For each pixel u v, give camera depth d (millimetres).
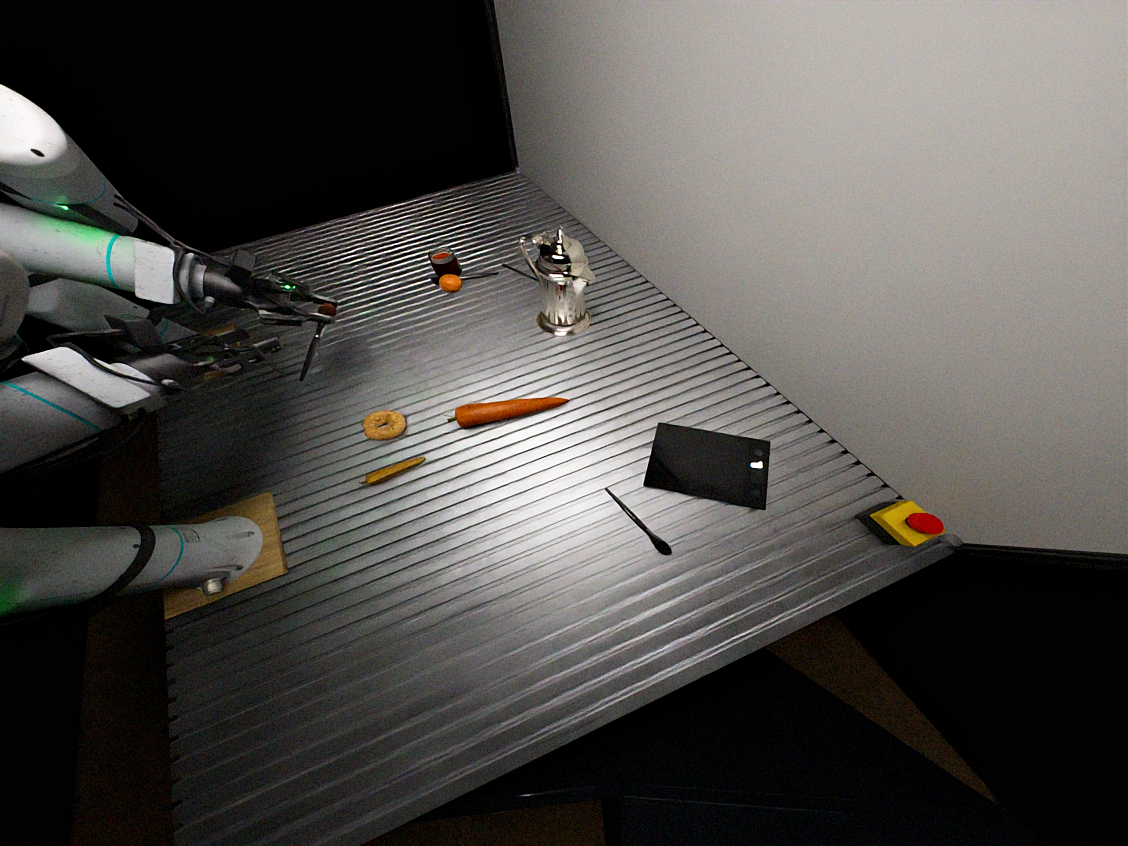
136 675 1209
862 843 450
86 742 1127
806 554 560
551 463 663
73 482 1499
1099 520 387
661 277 831
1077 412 355
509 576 583
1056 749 695
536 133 953
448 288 879
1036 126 283
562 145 878
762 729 647
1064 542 427
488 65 1203
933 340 427
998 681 729
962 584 679
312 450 723
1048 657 608
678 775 526
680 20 472
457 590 567
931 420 482
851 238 442
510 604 552
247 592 586
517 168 1158
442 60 1529
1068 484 393
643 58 551
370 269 978
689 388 724
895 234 401
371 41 1400
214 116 1437
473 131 1681
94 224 444
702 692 781
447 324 856
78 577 396
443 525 631
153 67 1266
